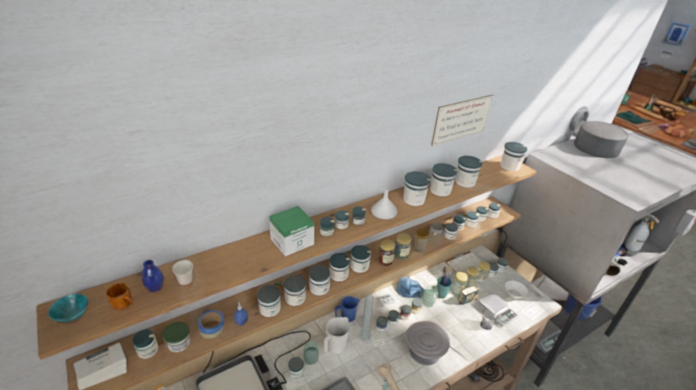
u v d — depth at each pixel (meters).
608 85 2.694
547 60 2.225
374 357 2.141
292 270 2.017
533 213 2.646
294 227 1.634
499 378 2.885
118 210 1.408
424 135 2.019
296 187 1.764
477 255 2.807
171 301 1.464
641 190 2.273
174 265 1.512
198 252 1.669
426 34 1.711
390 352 2.170
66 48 1.110
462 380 2.841
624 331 3.461
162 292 1.494
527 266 3.539
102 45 1.147
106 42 1.148
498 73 2.071
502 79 2.111
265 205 1.726
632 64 2.716
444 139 2.095
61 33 1.088
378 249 2.180
